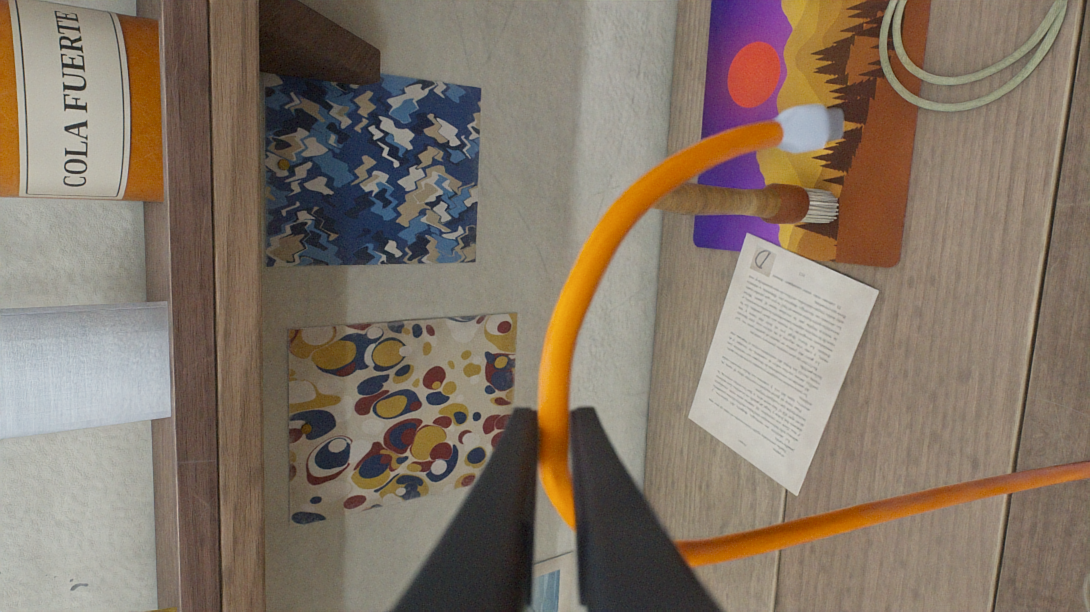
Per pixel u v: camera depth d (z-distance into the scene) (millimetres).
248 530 373
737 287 688
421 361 619
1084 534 485
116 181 360
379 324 590
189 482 351
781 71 641
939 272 548
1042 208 493
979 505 535
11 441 453
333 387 574
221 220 343
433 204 604
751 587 700
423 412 627
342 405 581
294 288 546
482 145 625
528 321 683
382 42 558
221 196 341
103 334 373
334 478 587
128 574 505
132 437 494
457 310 635
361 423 594
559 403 135
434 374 628
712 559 167
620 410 775
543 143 663
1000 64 503
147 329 386
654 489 795
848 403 611
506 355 672
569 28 662
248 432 365
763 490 683
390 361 601
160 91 352
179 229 332
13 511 459
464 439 657
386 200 578
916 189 558
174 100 323
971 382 535
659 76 738
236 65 337
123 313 389
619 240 136
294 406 558
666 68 742
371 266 580
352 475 596
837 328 611
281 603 577
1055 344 492
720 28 689
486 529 96
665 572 85
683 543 164
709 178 709
